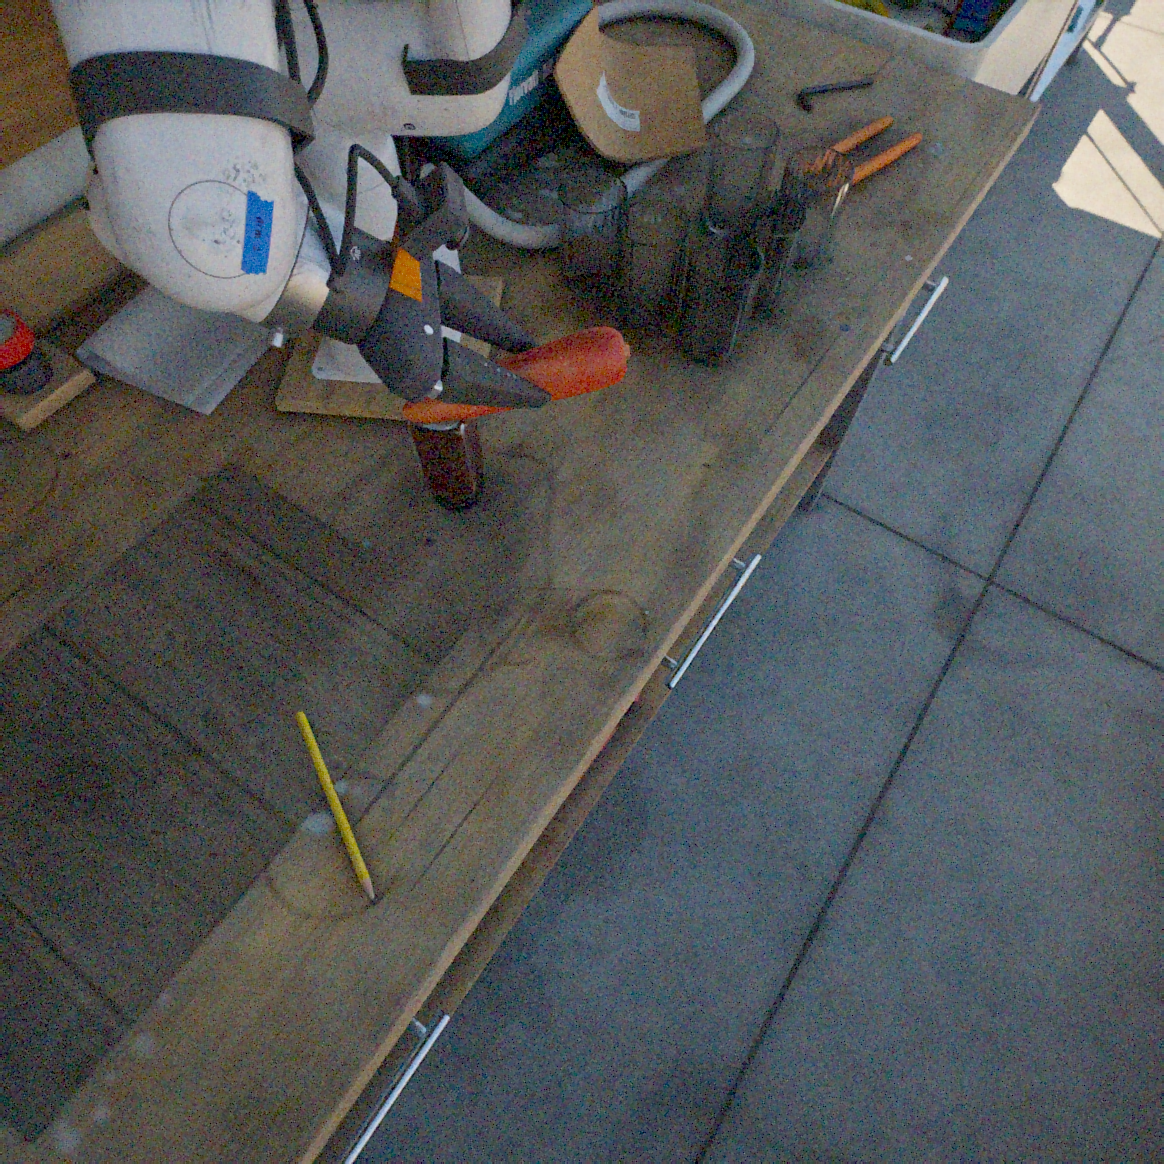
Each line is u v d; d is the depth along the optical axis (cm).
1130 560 164.8
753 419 71.8
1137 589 161.5
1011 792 141.3
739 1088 119.4
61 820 54.1
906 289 80.2
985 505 171.3
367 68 49.7
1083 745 145.5
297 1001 49.0
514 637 61.1
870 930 130.1
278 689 58.8
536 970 127.0
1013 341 195.1
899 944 129.1
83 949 50.2
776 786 141.5
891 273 81.3
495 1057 121.2
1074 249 211.7
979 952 128.6
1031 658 153.9
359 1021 48.5
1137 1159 115.4
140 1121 46.0
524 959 127.8
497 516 66.5
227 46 29.4
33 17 62.8
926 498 172.1
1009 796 140.9
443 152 82.6
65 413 71.7
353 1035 48.1
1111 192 223.5
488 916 110.7
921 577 162.5
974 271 207.3
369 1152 115.3
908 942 129.3
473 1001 124.8
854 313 78.4
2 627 61.3
